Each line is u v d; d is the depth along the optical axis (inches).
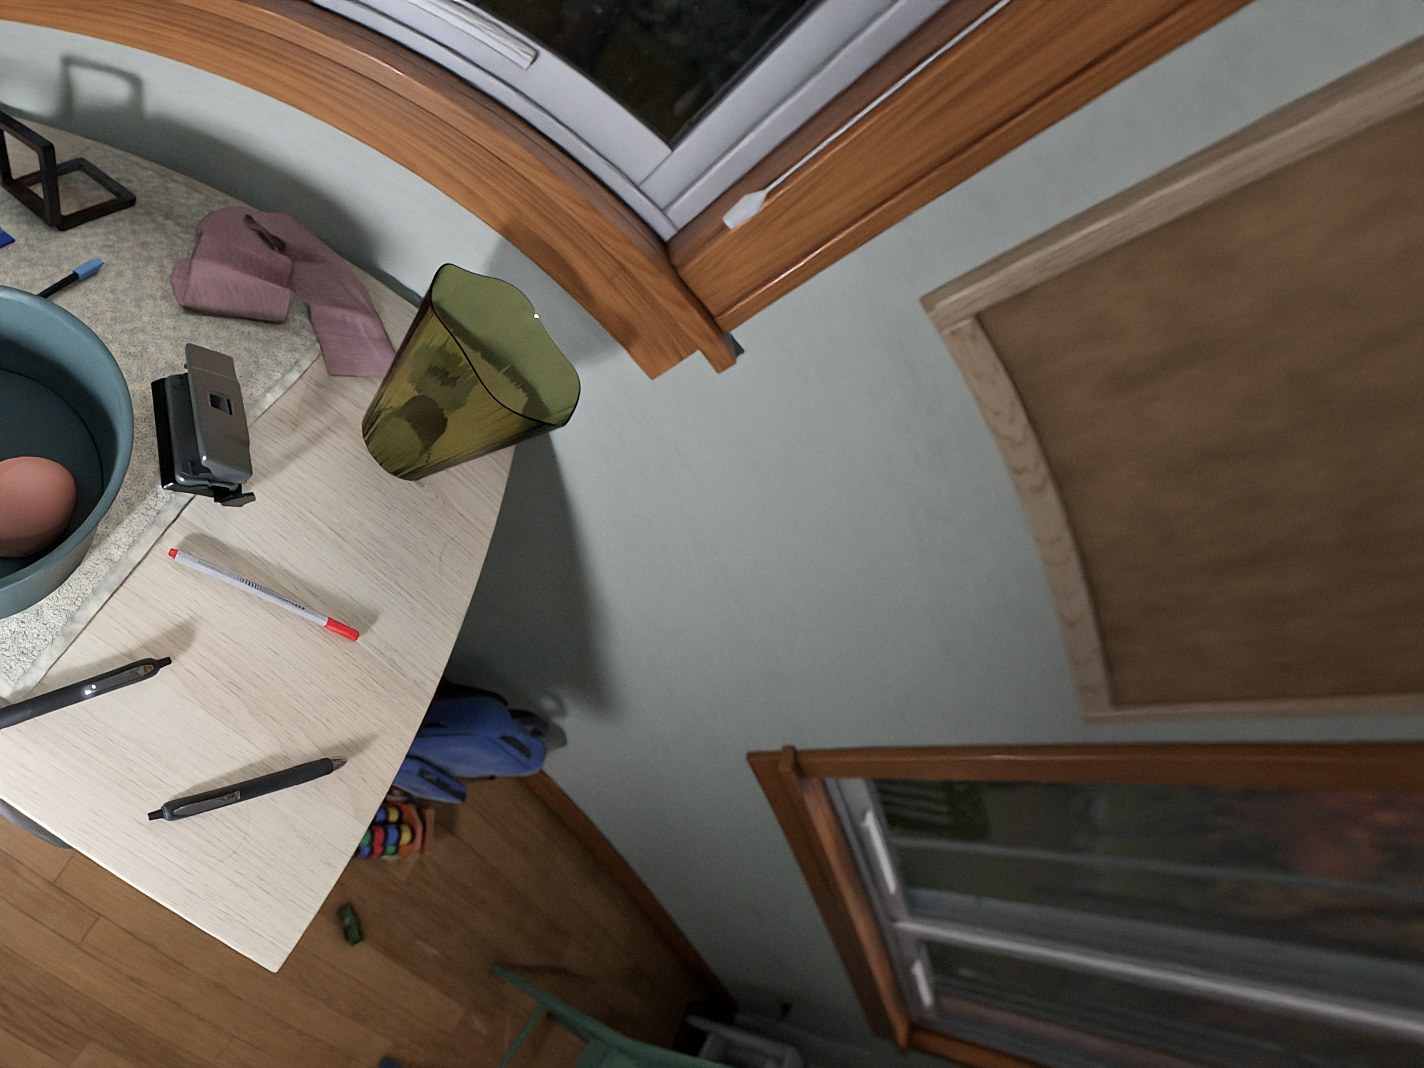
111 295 15.39
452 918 39.40
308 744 13.62
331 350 14.97
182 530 14.44
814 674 9.43
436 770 34.92
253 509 14.48
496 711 28.32
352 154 12.35
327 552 14.27
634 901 37.84
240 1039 39.01
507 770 29.96
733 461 9.09
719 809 19.87
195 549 14.36
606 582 19.07
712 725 17.32
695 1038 33.24
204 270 14.72
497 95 7.46
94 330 15.21
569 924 38.29
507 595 26.19
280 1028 38.91
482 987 38.17
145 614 14.17
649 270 7.03
